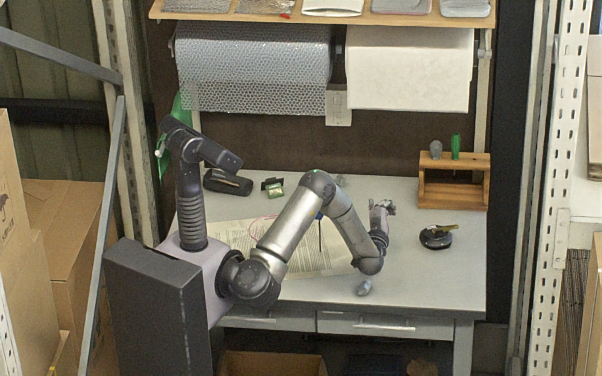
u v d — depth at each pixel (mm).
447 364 4000
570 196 2704
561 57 2515
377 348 4074
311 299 3329
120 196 3884
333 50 3351
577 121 2594
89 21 3817
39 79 3958
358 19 3136
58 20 3826
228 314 3428
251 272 2878
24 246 3117
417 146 3737
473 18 3116
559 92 2561
